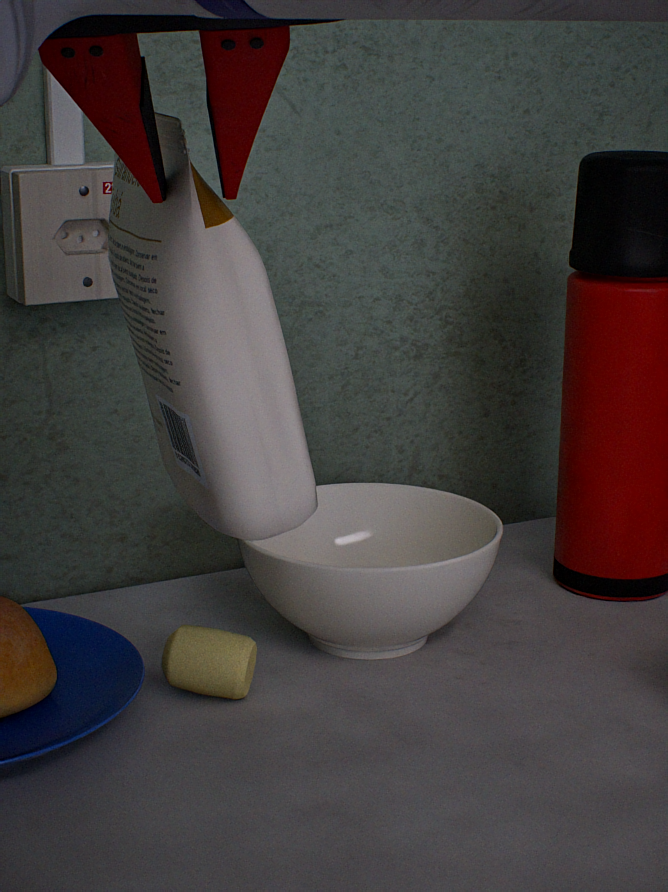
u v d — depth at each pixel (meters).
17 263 0.871
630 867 0.644
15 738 0.740
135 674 0.783
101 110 0.514
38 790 0.705
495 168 1.025
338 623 0.813
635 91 1.059
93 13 0.265
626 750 0.745
